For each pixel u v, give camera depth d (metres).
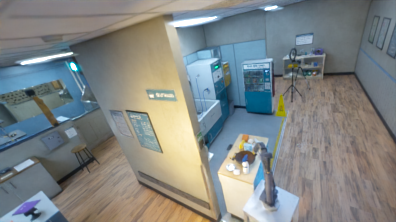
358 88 4.875
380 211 2.122
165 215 2.594
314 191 2.462
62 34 1.181
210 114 3.732
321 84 5.602
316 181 2.591
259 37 4.050
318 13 5.552
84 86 7.241
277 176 2.804
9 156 3.156
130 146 2.687
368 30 4.831
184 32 4.027
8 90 5.669
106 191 3.291
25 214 1.890
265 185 1.526
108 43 1.736
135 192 3.119
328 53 5.884
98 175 3.770
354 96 4.536
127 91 1.969
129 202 2.948
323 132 3.525
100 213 2.877
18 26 0.745
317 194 2.416
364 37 5.107
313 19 5.681
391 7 3.623
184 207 2.648
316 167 2.810
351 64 5.710
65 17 0.709
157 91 1.665
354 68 5.719
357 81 5.274
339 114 3.964
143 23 1.362
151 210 2.720
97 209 2.962
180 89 1.487
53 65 6.534
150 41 1.412
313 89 5.394
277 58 6.815
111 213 2.829
